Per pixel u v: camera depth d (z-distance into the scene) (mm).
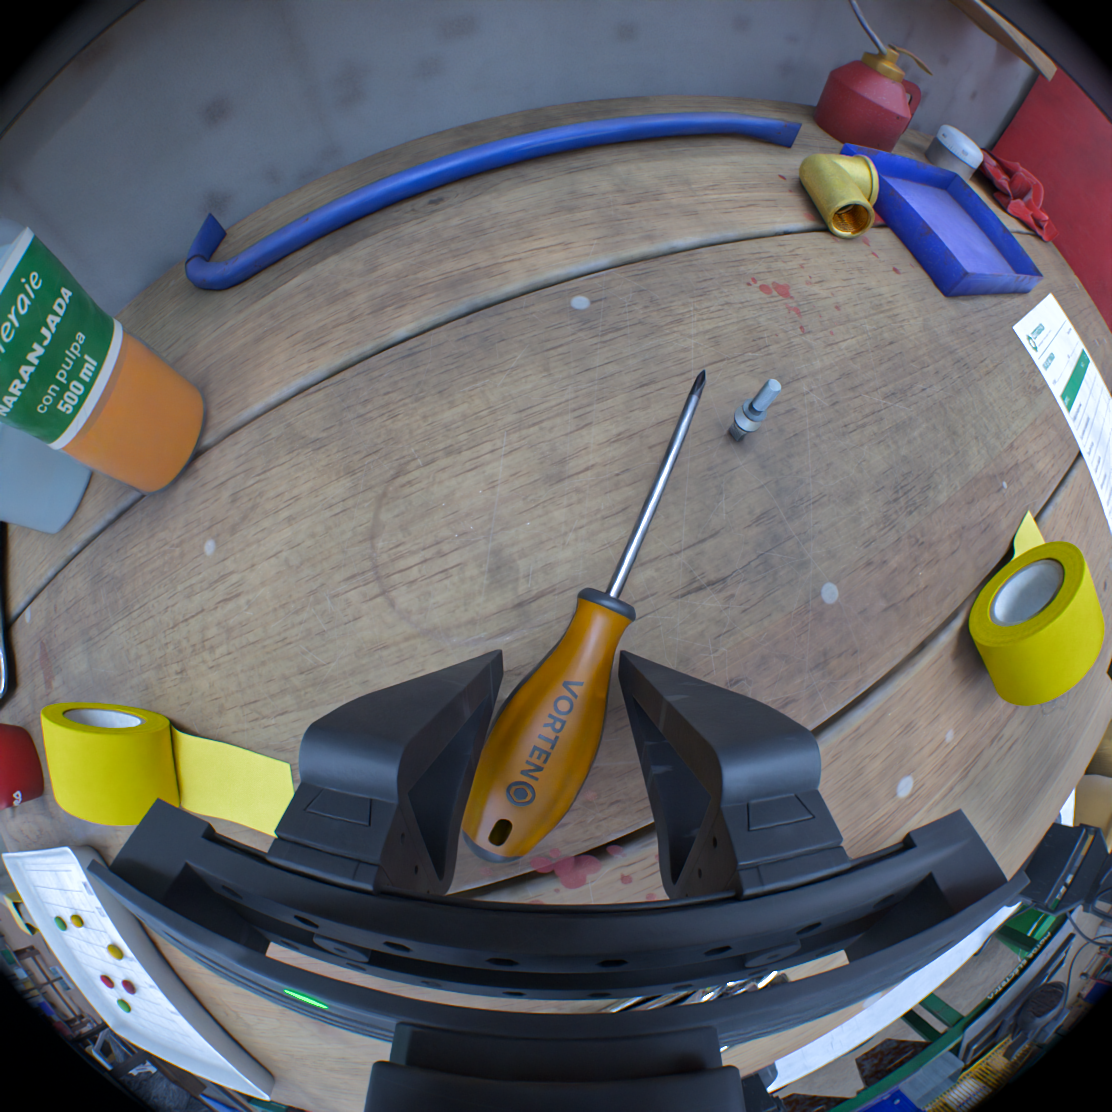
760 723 73
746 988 87
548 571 158
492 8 153
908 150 265
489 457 168
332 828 54
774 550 160
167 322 193
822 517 163
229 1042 72
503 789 111
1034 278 188
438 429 171
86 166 91
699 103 248
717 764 64
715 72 247
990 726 138
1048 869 145
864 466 169
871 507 164
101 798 78
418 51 171
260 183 213
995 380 186
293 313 188
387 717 76
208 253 198
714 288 190
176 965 95
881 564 158
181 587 154
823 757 140
